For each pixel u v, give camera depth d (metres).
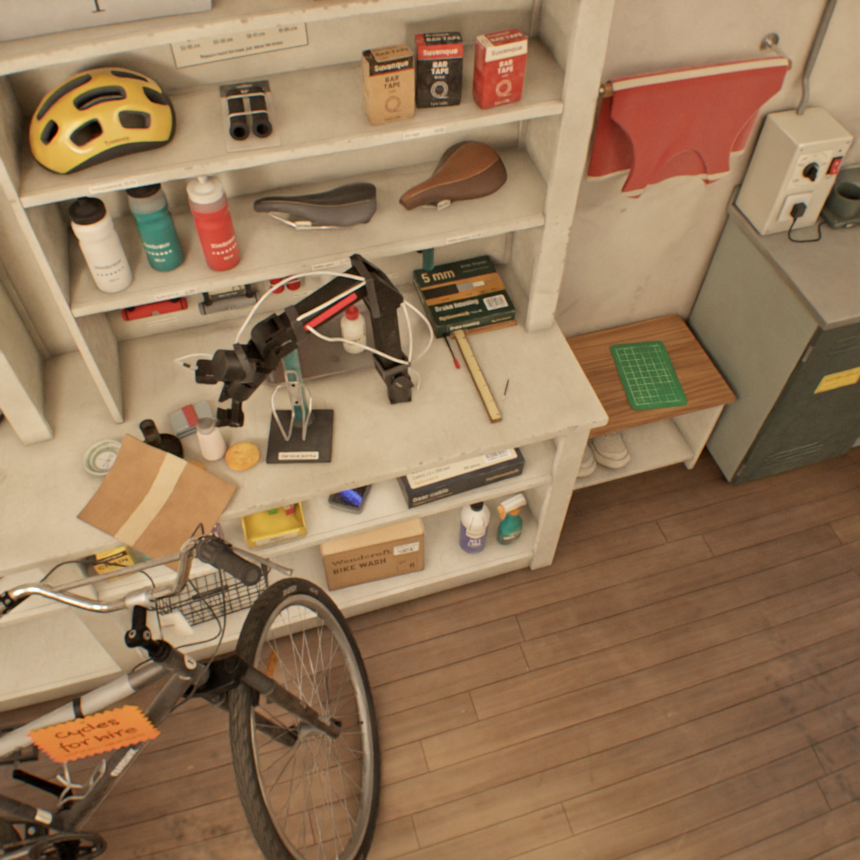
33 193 1.383
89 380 1.965
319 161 1.811
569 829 2.093
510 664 2.365
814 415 2.446
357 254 1.587
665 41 1.848
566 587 2.516
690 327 2.705
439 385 1.961
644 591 2.510
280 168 1.796
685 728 2.254
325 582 2.413
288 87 1.591
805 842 2.058
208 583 2.411
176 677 1.514
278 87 1.590
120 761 1.644
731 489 2.742
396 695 2.308
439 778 2.172
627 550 2.597
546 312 2.027
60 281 1.563
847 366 2.268
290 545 2.003
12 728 1.824
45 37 1.233
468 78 1.614
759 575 2.545
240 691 1.642
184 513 1.726
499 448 1.863
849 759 2.189
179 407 1.915
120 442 1.824
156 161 1.439
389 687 2.322
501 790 2.153
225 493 1.745
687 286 2.588
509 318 2.080
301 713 1.741
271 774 2.175
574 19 1.439
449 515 2.557
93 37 1.228
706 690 2.320
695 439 2.693
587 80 1.531
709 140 1.952
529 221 1.773
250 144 1.468
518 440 1.862
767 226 2.213
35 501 1.753
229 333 2.064
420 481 2.046
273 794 2.144
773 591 2.511
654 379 2.489
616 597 2.497
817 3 1.875
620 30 1.792
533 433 1.873
